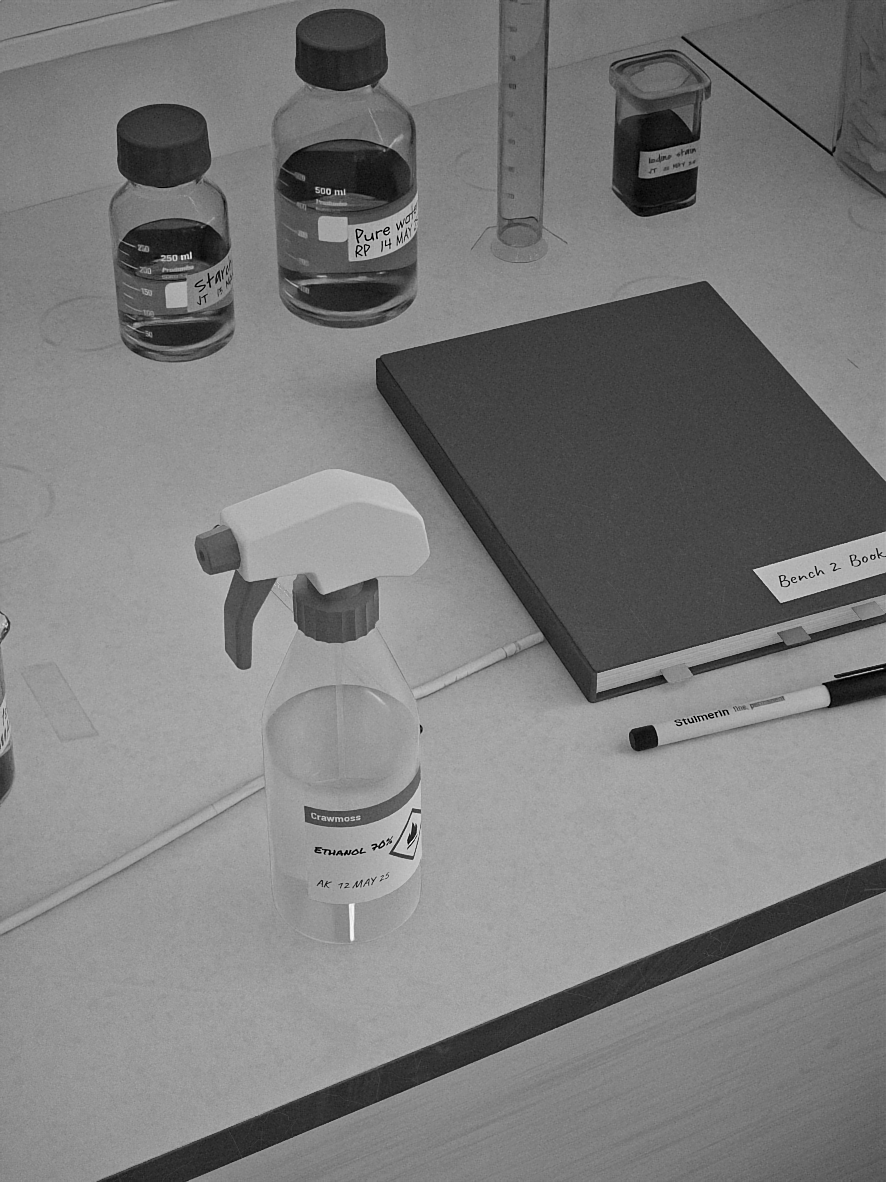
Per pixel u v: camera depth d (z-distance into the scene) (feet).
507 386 4.993
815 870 4.108
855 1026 4.694
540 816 4.202
